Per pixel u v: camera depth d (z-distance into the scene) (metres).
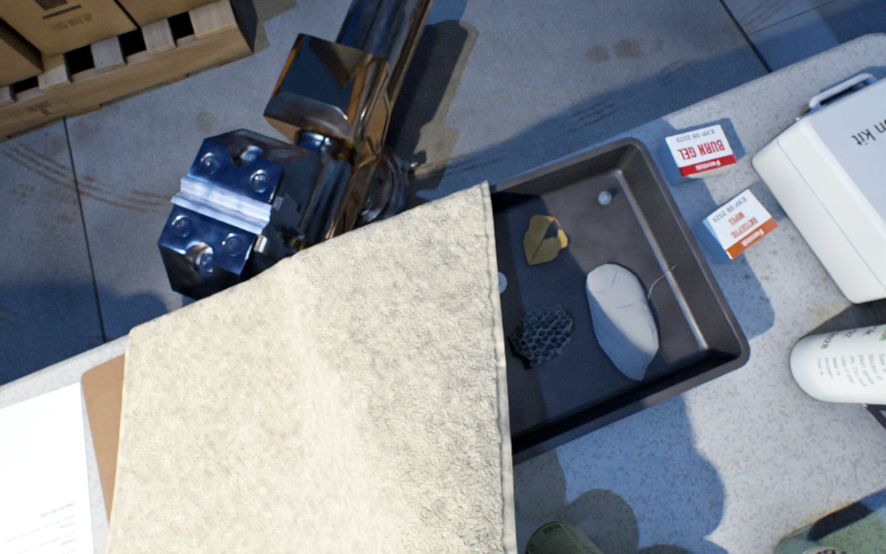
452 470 0.281
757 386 0.427
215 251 0.677
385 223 0.412
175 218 0.689
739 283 0.453
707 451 0.412
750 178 0.483
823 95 0.477
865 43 0.527
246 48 1.389
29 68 1.228
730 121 0.502
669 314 0.441
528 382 0.426
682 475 0.407
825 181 0.417
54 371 0.435
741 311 0.446
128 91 1.358
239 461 0.406
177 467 0.405
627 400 0.392
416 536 0.263
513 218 0.469
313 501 0.377
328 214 0.950
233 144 0.721
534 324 0.417
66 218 1.280
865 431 0.416
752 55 1.407
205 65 1.384
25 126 1.327
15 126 1.314
